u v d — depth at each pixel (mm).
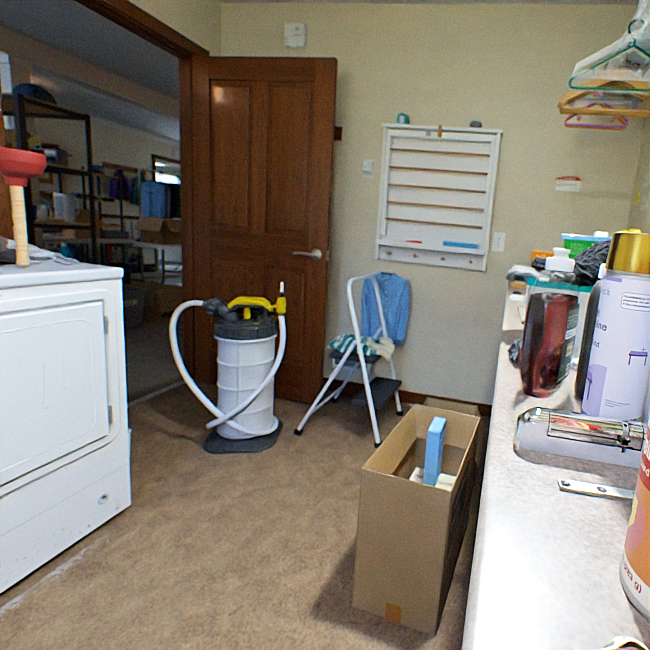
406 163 2295
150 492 1506
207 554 1257
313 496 1573
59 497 1159
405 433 1375
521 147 2183
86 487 1234
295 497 1557
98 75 3678
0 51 2993
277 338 2343
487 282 2327
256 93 2145
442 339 2427
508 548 264
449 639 1066
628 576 237
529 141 2171
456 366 2437
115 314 1247
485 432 2240
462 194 2265
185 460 1720
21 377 1011
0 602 1046
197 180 2299
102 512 1297
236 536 1339
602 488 338
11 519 1047
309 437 2004
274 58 2095
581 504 317
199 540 1308
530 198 2215
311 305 2259
